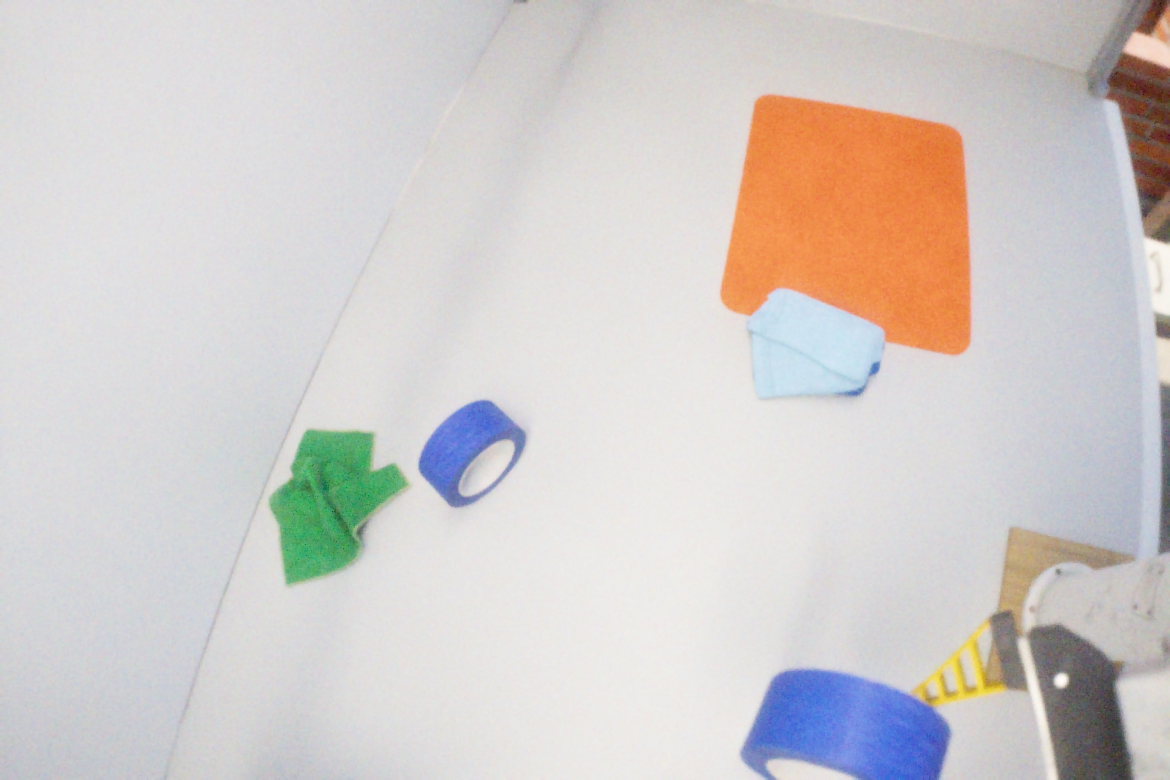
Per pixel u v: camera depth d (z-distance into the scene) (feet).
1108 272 2.277
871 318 2.401
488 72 3.353
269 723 2.202
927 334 2.332
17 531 1.465
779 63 3.022
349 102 2.510
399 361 2.715
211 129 1.872
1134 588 1.313
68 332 1.548
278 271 2.399
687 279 2.619
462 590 2.292
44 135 1.306
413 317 2.789
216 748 2.188
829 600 2.050
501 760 2.031
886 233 2.532
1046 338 2.233
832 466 2.224
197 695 2.288
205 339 2.108
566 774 1.979
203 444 2.203
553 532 2.319
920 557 2.039
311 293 2.633
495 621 2.229
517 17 3.524
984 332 2.296
